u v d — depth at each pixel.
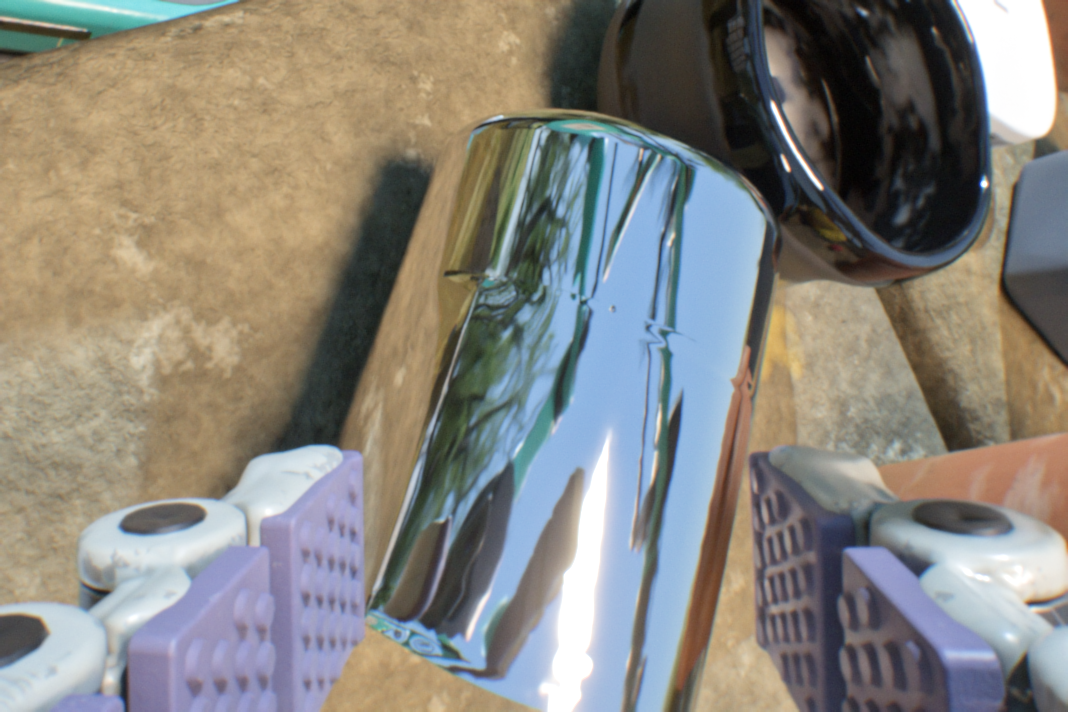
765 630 0.091
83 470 0.174
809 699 0.076
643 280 0.157
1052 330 0.397
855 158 0.287
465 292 0.160
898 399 0.333
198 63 0.208
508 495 0.139
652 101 0.228
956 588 0.058
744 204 0.172
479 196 0.172
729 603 0.260
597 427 0.145
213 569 0.067
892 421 0.327
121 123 0.195
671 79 0.221
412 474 0.143
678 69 0.218
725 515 0.157
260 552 0.071
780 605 0.086
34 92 0.186
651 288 0.156
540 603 0.133
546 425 0.144
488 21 0.263
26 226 0.179
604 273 0.156
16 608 0.058
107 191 0.190
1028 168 0.425
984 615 0.054
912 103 0.274
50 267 0.180
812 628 0.075
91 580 0.070
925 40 0.271
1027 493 0.240
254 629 0.068
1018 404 0.384
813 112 0.301
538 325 0.152
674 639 0.141
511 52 0.266
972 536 0.066
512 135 0.176
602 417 0.146
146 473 0.180
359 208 0.223
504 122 0.180
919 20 0.270
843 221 0.200
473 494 0.140
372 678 0.196
